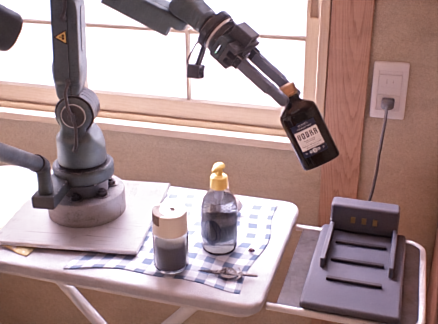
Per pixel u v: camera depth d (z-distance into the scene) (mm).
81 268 1067
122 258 1093
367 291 1016
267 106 1431
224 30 1010
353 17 1258
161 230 1012
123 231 1151
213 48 1010
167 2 1075
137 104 1508
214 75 1448
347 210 1169
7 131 1631
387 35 1261
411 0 1223
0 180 1377
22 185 1354
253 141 1412
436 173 1340
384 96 1300
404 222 1404
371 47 1279
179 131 1458
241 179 1483
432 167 1337
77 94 1111
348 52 1287
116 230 1155
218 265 1072
